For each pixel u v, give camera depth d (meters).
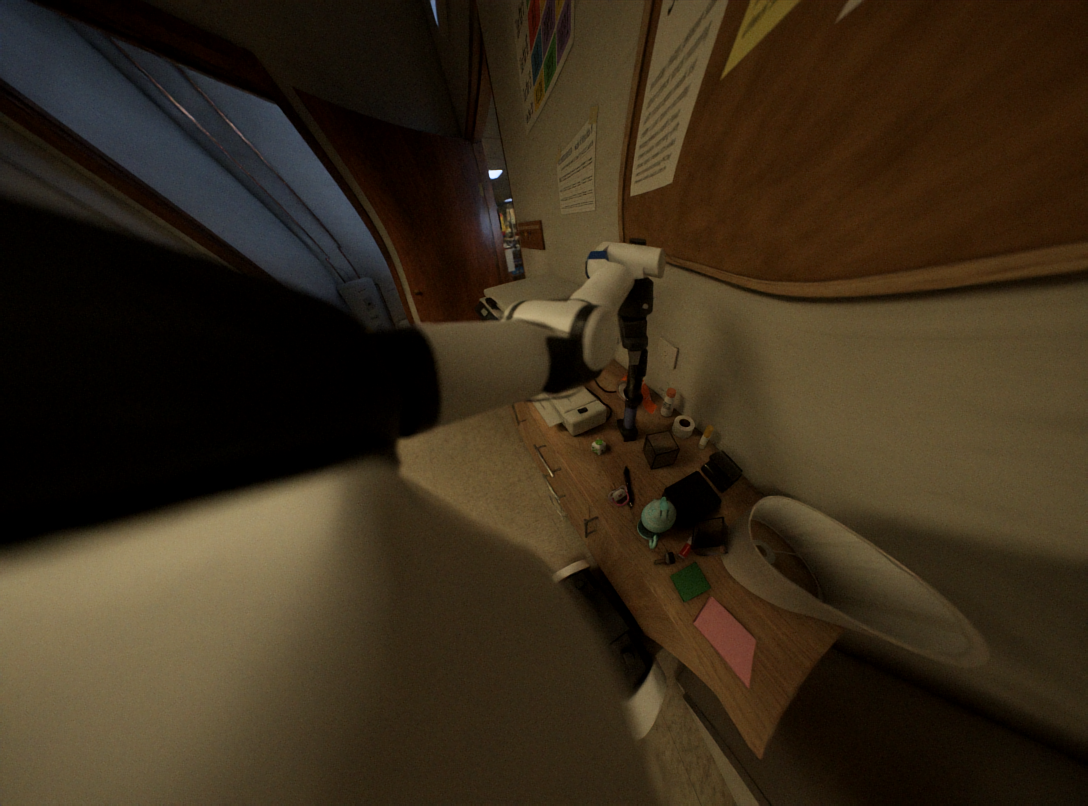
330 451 0.082
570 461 0.786
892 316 0.318
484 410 0.217
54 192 1.273
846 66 0.310
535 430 1.090
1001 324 0.291
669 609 0.437
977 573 0.384
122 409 0.059
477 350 0.183
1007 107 0.267
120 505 0.058
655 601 0.516
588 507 0.775
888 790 0.453
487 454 1.781
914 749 0.472
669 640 0.534
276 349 0.081
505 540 0.076
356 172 1.427
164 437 0.058
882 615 0.376
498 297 1.016
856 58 0.307
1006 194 0.270
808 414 0.421
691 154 0.420
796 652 0.391
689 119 0.415
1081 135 0.256
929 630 0.347
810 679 0.583
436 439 1.931
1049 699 0.421
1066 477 0.313
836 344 0.355
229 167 2.213
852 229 0.312
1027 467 0.319
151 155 1.747
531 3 0.702
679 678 0.781
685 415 0.859
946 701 0.503
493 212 1.884
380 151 1.422
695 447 0.764
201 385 0.066
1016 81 0.265
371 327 2.988
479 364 0.184
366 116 1.369
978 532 0.362
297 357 0.083
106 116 1.708
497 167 3.333
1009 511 0.340
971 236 0.279
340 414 0.081
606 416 0.864
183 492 0.062
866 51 0.303
